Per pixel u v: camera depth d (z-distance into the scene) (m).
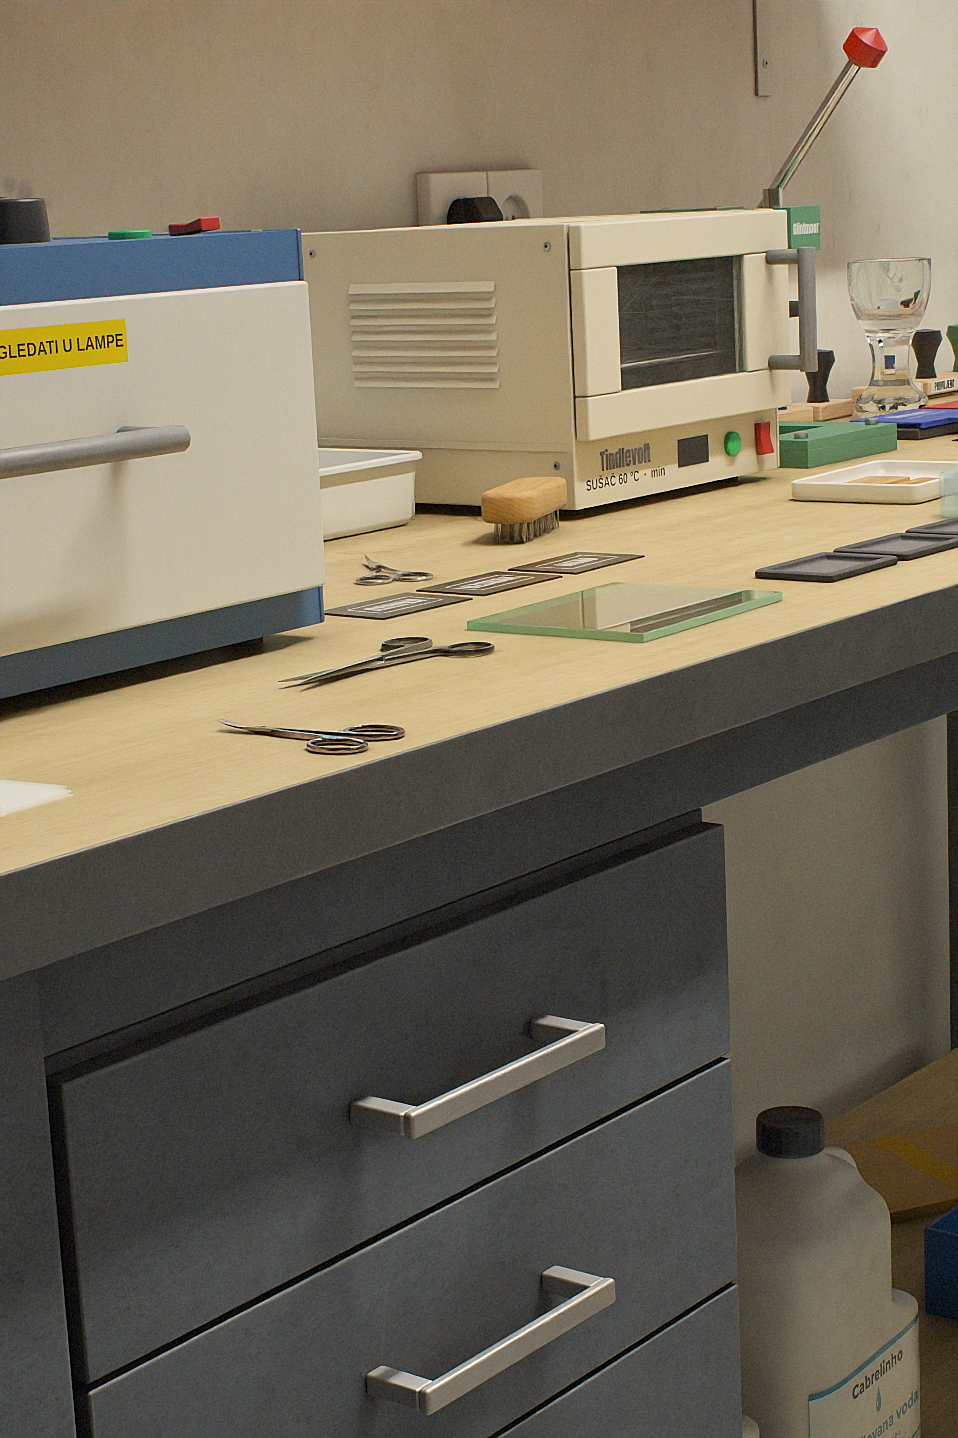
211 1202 1.056
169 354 1.243
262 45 1.964
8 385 1.167
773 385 1.944
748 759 1.361
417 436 1.861
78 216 1.835
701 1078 1.338
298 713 1.171
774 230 1.927
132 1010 1.023
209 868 0.995
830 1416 1.766
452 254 1.810
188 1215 1.046
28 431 1.178
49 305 1.182
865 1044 2.829
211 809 0.996
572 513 1.820
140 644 1.265
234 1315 1.075
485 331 1.804
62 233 1.824
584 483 1.792
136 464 1.233
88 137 1.835
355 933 1.125
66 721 1.179
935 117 2.770
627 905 1.271
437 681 1.231
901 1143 2.505
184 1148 1.041
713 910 1.333
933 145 2.772
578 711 1.174
